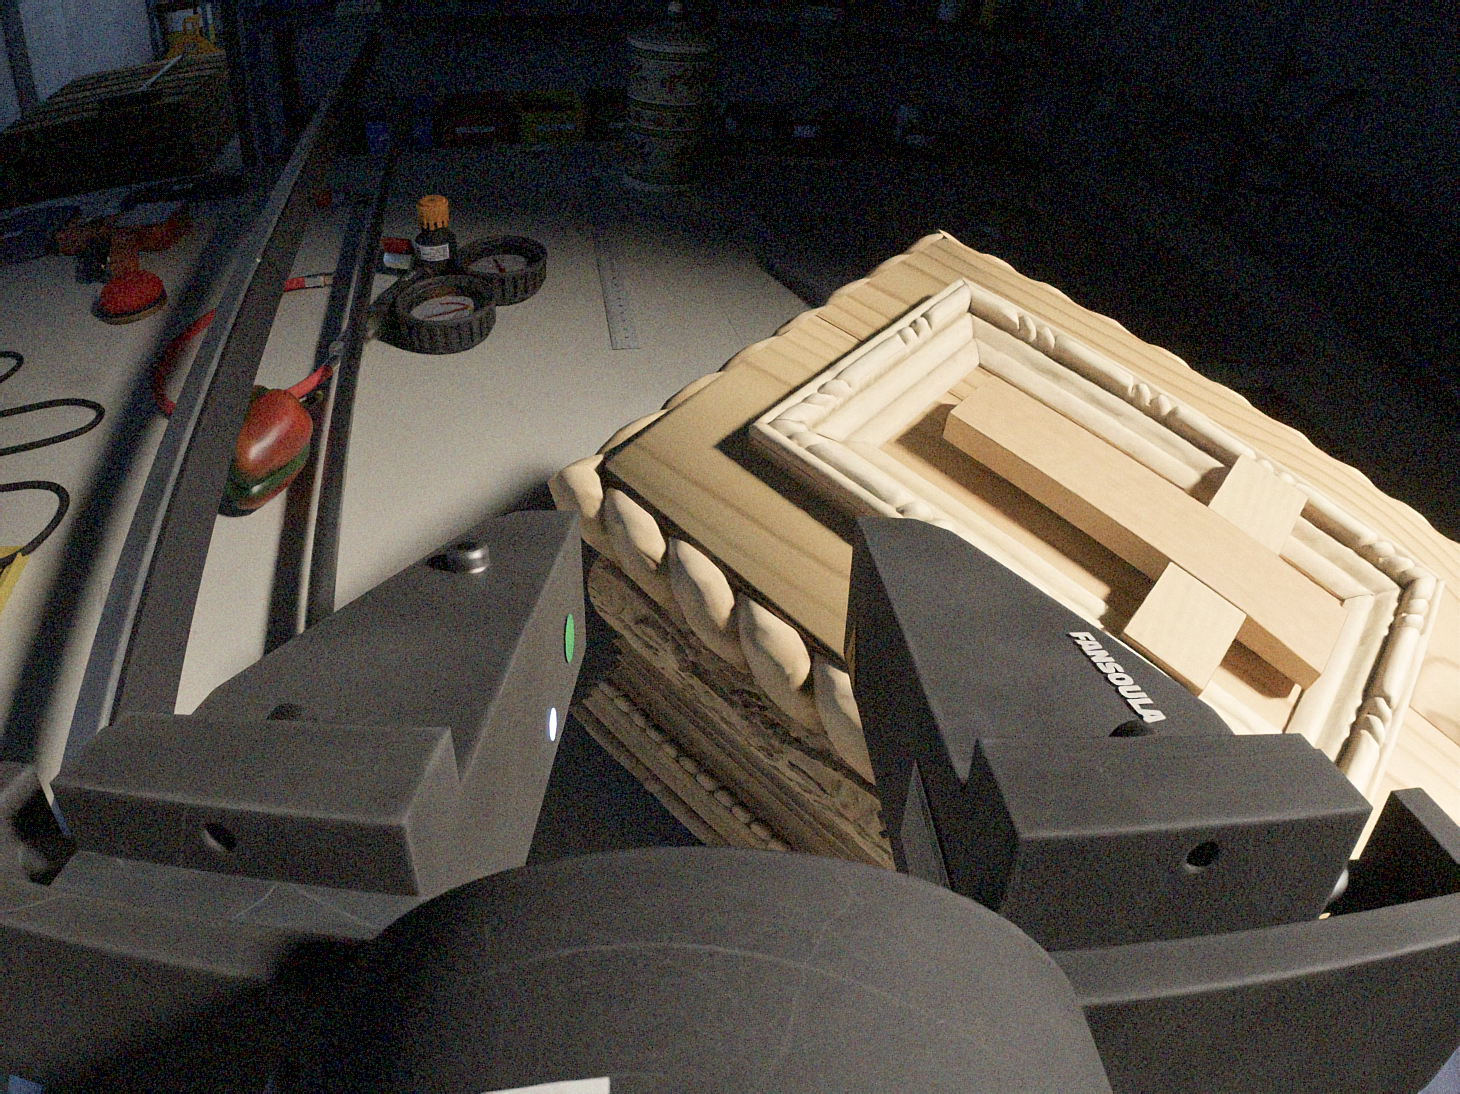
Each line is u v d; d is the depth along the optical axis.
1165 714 0.085
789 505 0.289
